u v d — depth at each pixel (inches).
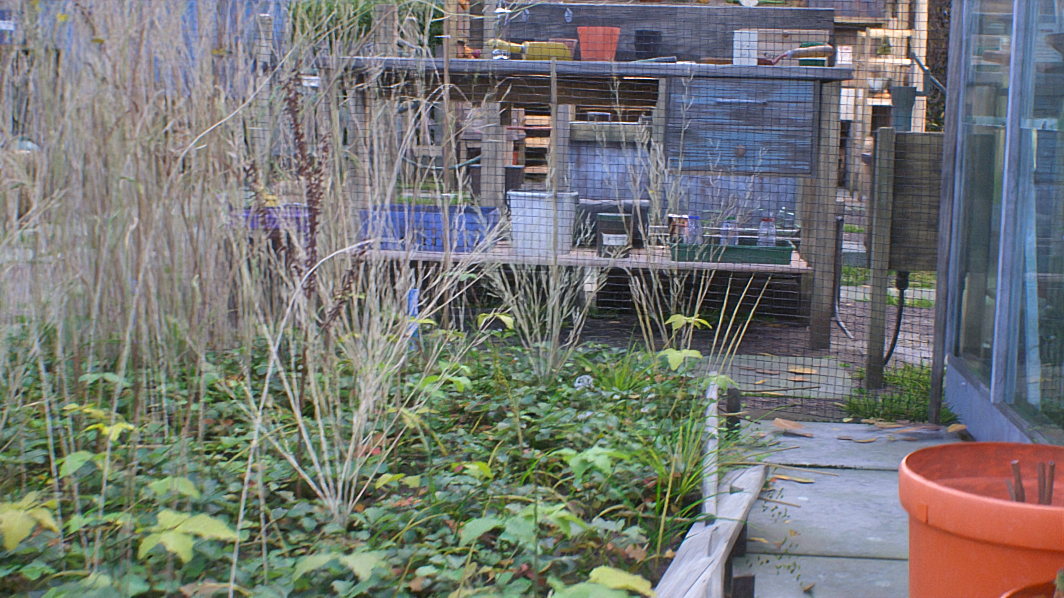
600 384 127.80
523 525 62.55
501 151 269.98
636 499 99.31
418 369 133.80
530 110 533.69
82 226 138.26
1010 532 60.18
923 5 441.74
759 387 150.46
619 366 124.43
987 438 123.86
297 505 84.46
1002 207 117.90
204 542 73.11
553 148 128.00
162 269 140.19
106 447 104.90
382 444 99.88
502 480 89.75
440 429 112.33
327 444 96.28
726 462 104.04
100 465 85.66
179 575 75.02
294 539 81.56
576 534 79.75
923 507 63.18
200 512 81.80
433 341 131.36
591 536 80.07
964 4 138.50
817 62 179.52
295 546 81.14
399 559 75.31
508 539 74.47
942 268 129.92
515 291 201.47
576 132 266.43
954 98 128.01
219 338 138.57
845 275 252.59
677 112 173.53
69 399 115.25
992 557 61.19
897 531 100.10
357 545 80.74
